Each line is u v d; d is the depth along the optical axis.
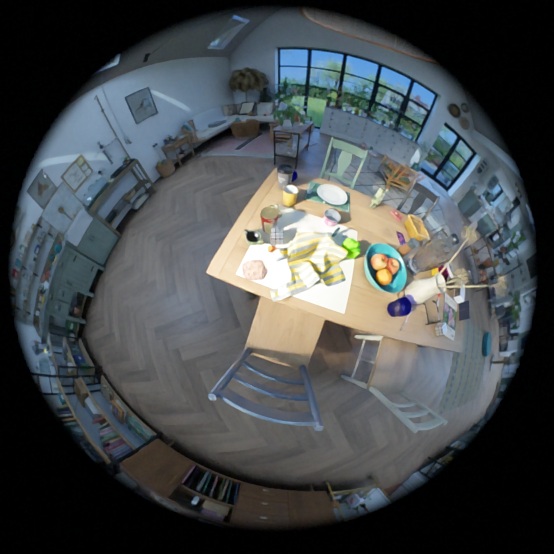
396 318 0.533
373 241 0.696
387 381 0.629
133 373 0.961
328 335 1.193
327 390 0.990
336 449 0.672
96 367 0.785
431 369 0.889
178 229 1.687
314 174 2.089
